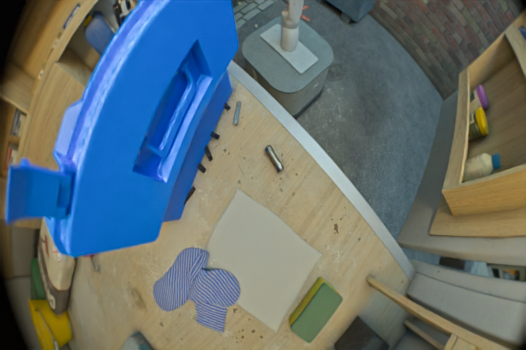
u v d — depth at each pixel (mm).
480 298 118
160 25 116
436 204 401
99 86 88
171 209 338
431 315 143
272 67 814
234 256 387
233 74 466
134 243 178
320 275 379
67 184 65
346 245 390
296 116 1055
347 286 372
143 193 181
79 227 83
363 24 1277
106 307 337
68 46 295
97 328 310
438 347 178
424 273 339
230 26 237
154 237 228
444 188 301
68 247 68
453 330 91
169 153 236
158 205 223
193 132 265
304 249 389
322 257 386
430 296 265
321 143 1062
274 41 835
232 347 344
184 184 369
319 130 1076
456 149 302
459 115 330
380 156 1051
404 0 888
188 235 392
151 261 379
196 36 176
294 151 428
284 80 801
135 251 382
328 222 400
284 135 435
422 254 928
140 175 168
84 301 324
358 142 1067
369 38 1242
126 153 136
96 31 343
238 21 1254
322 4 1308
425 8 764
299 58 814
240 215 403
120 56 93
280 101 880
